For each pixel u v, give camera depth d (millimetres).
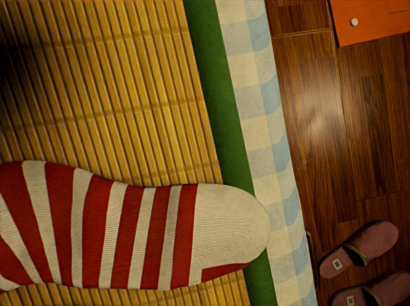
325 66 711
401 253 825
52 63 171
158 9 178
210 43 185
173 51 182
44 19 167
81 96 176
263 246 204
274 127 206
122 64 178
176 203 185
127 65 178
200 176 196
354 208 778
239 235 198
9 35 165
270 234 215
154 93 183
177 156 191
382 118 758
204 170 196
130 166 187
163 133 188
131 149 185
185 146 191
